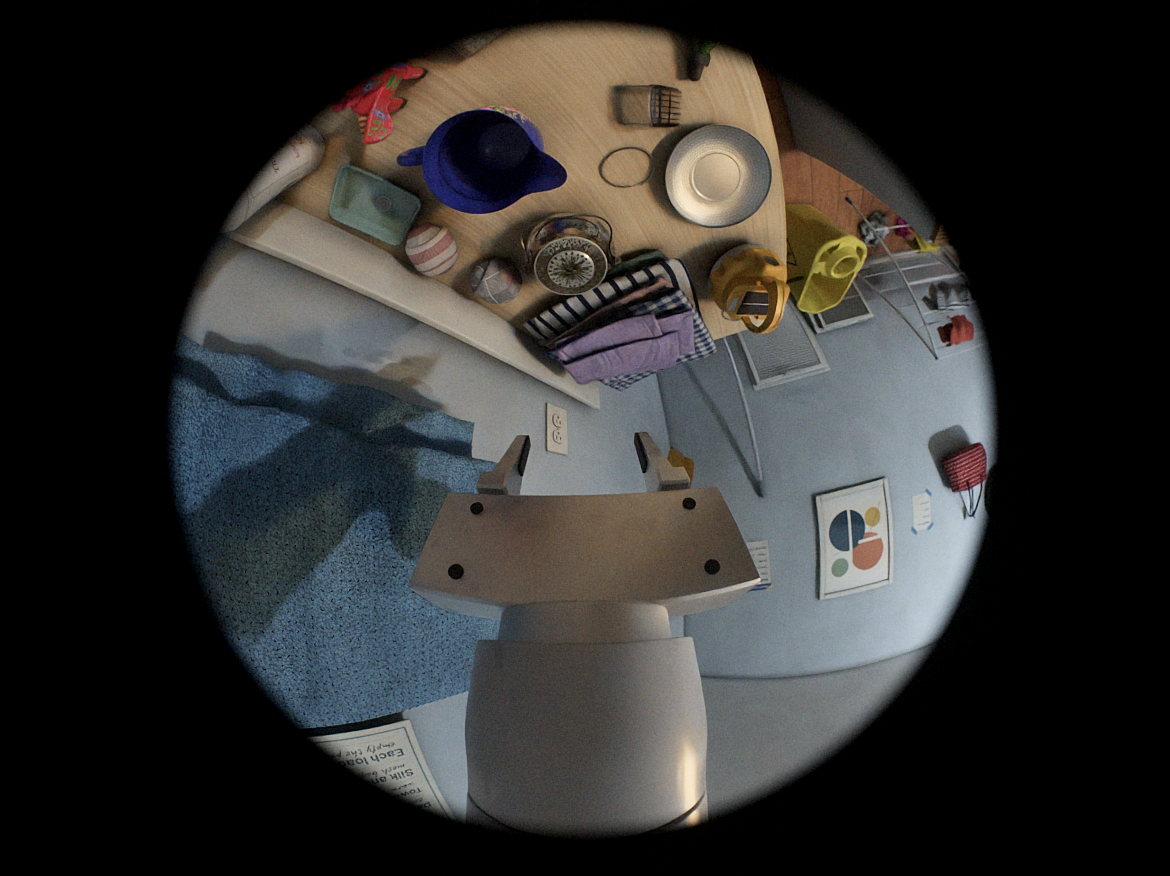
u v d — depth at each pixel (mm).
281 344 141
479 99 84
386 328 270
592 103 104
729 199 198
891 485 579
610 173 189
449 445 265
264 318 117
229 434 61
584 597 68
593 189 211
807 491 879
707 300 398
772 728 324
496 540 86
